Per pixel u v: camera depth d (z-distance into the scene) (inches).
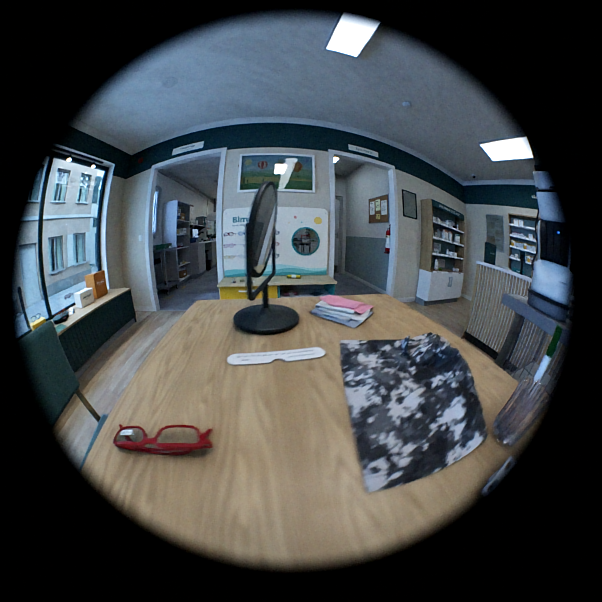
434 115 34.38
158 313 87.11
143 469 2.37
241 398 8.01
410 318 16.84
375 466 3.94
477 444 2.32
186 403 6.96
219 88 35.13
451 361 7.84
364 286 148.08
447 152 61.45
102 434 2.54
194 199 196.81
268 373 10.09
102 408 20.08
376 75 24.48
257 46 14.01
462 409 4.50
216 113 55.18
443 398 5.96
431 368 8.94
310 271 94.90
